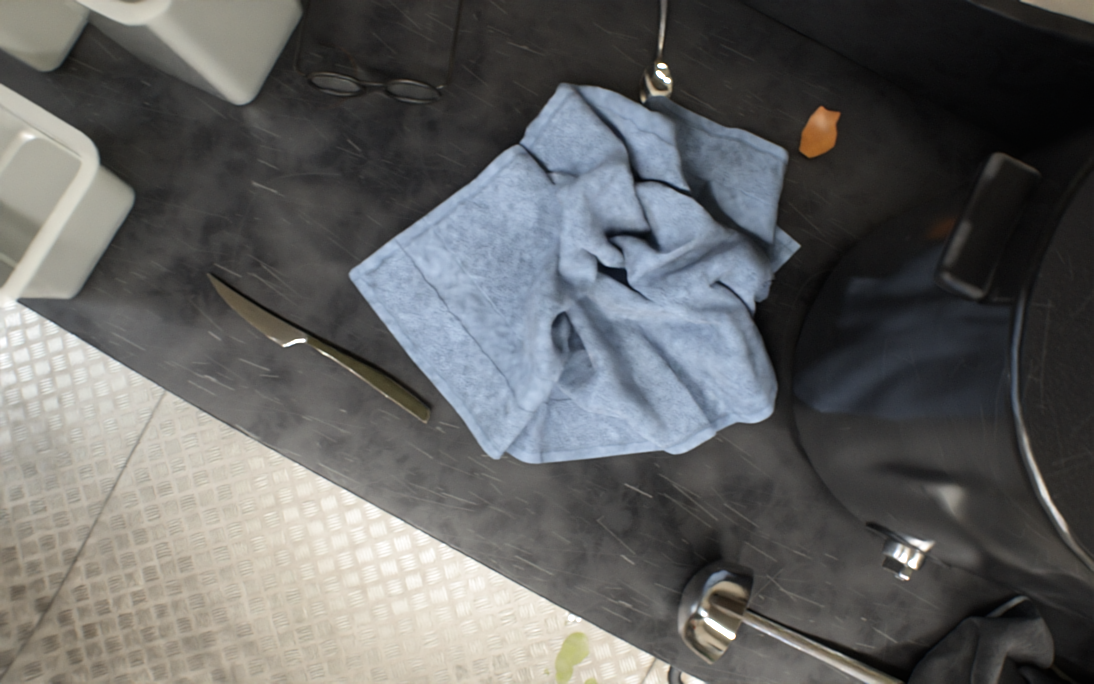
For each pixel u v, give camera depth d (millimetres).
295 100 644
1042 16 514
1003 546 367
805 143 638
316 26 650
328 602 1525
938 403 380
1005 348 325
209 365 625
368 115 643
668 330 612
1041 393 308
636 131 589
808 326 587
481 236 629
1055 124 590
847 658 593
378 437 620
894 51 603
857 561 611
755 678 603
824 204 635
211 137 642
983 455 345
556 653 1516
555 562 611
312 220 635
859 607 607
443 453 619
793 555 611
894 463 442
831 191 636
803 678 603
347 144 641
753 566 611
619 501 615
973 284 347
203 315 629
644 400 595
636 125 587
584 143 600
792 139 640
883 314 459
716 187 619
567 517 614
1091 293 307
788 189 637
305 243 634
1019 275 328
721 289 573
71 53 649
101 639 1519
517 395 584
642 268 585
